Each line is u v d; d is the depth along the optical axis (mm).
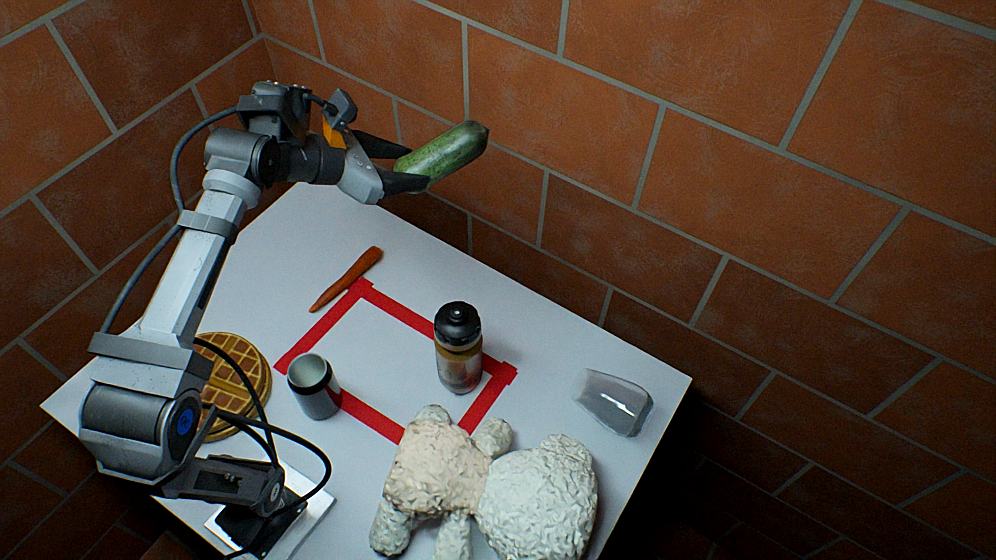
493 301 1189
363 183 789
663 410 1081
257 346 1117
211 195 657
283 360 1104
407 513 874
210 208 651
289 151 747
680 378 1116
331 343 1126
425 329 1150
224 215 648
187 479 655
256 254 1227
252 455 1009
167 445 581
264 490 803
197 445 622
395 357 1116
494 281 1215
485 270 1228
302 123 746
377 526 900
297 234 1258
